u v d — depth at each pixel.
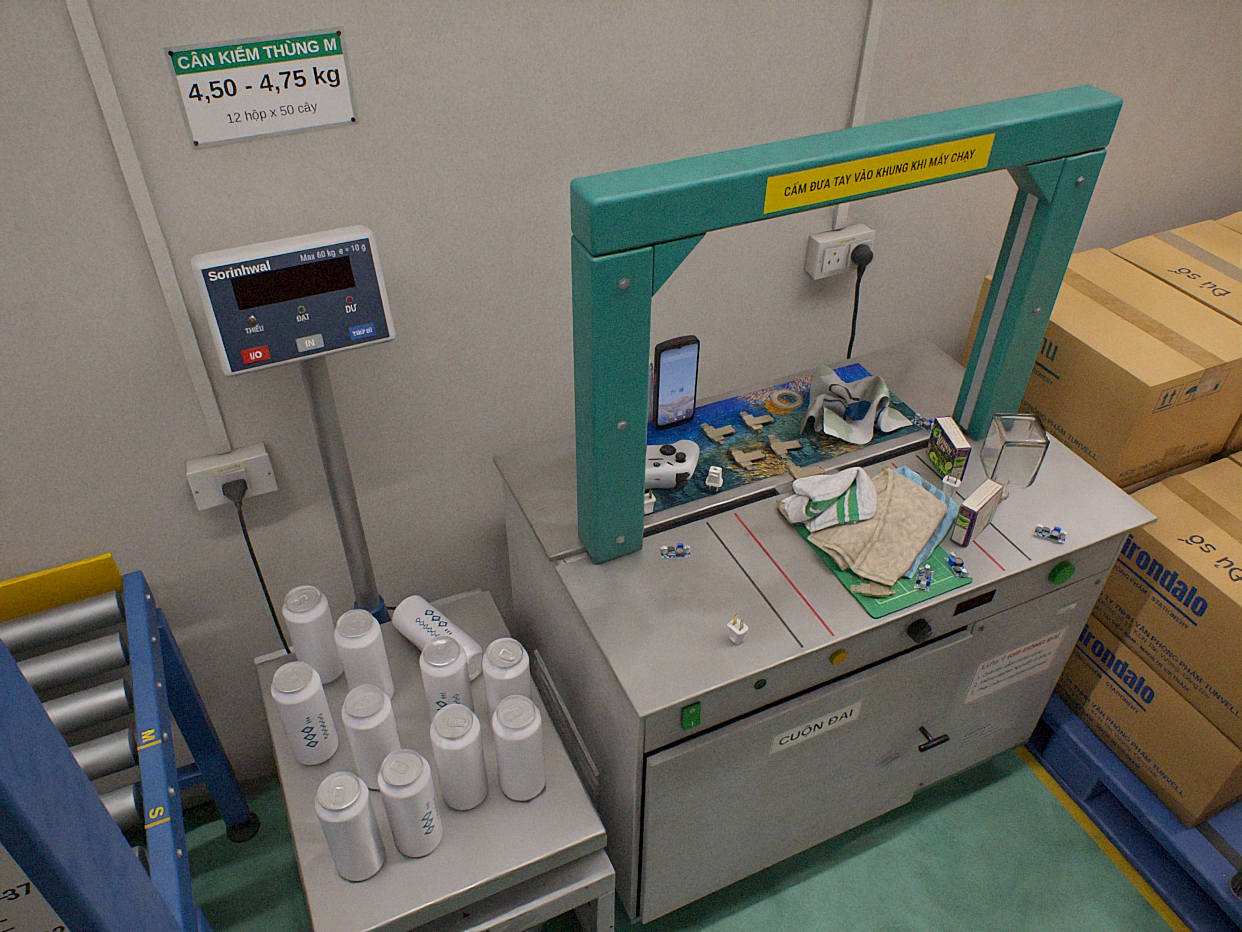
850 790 1.657
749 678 1.278
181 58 1.149
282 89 1.216
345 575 1.747
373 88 1.263
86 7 1.071
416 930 1.344
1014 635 1.599
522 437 1.728
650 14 1.360
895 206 1.772
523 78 1.338
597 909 1.460
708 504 1.527
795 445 1.625
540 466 1.597
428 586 1.853
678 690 1.254
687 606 1.364
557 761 1.425
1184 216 2.154
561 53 1.340
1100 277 1.859
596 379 1.210
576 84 1.376
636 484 1.355
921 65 1.608
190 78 1.165
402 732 1.462
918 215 1.810
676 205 1.104
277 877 1.834
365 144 1.302
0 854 0.496
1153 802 1.802
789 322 1.836
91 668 1.364
